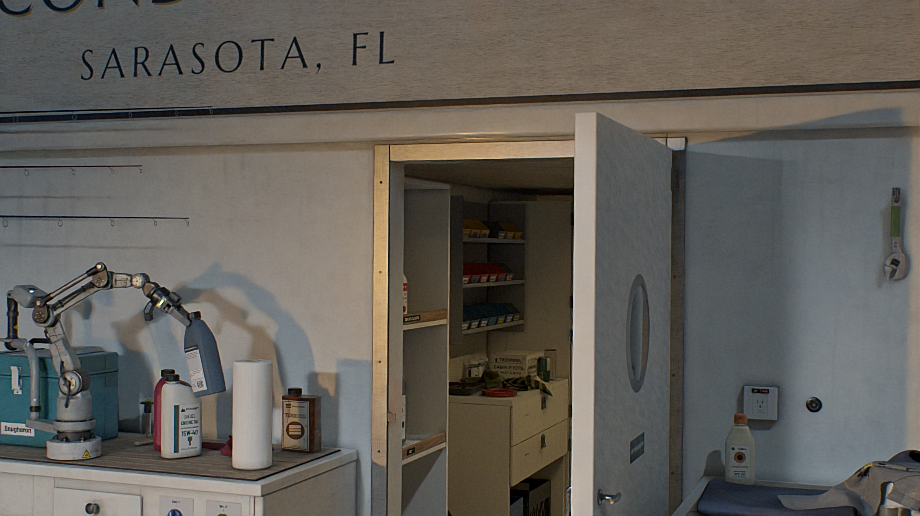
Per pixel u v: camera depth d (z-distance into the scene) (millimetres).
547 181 5233
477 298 5716
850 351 2918
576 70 3166
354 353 3400
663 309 2919
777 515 2485
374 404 3365
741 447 2887
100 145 3677
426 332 4166
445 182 5303
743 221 3008
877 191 2894
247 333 3526
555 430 5494
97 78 3721
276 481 2942
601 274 2284
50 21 3794
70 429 3149
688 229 3058
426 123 3285
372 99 3378
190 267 3596
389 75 3361
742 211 3009
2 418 3385
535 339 5789
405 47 3347
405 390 4080
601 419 2298
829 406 2936
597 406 2265
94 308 3723
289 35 3481
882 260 2890
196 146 3586
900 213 2850
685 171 3053
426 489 4168
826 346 2938
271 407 3061
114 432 3514
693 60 3055
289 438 3307
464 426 4943
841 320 2925
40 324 3189
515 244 5798
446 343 4139
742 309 3010
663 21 3087
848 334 2919
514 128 3194
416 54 3334
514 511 5118
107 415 3482
